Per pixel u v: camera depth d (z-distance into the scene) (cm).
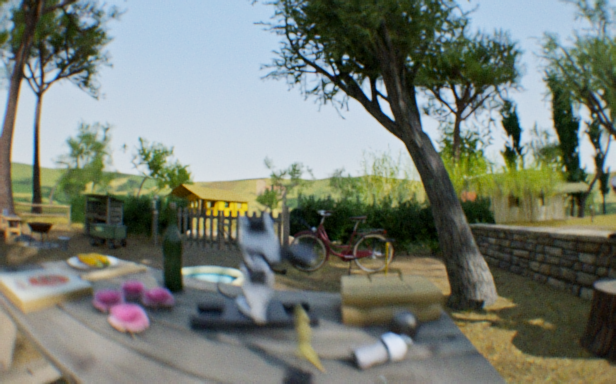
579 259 167.7
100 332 38.4
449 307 220.4
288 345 48.1
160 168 3074.3
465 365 34.1
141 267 93.0
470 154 1718.7
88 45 978.1
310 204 582.3
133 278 81.0
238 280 279.0
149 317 52.2
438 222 226.8
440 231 225.2
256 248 38.1
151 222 670.8
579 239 170.5
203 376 33.4
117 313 42.5
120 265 95.5
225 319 52.0
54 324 33.1
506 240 333.3
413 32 233.3
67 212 743.7
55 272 56.3
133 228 670.1
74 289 49.8
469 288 203.2
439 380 31.5
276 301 67.2
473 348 39.3
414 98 287.1
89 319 41.6
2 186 365.8
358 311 58.7
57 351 25.3
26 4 338.3
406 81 288.3
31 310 33.4
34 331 26.9
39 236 395.6
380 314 57.9
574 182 1310.7
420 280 68.7
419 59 249.5
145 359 34.0
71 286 50.3
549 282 213.8
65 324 35.2
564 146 1385.1
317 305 73.7
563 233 199.1
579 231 189.6
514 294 218.5
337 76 298.9
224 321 51.1
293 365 40.1
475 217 504.2
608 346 63.3
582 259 163.1
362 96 286.6
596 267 141.2
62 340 29.2
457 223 212.1
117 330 41.3
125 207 693.0
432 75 1234.1
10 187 399.4
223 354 41.8
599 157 1608.4
